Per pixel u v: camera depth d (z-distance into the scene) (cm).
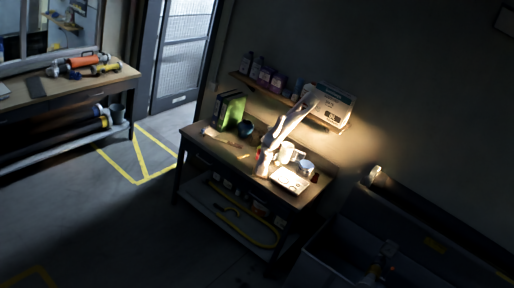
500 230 222.2
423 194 253.1
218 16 309.0
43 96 272.3
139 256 275.1
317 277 249.6
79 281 236.7
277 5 272.7
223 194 336.5
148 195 337.7
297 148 301.4
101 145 380.6
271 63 294.7
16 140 300.2
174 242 298.7
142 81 414.1
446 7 200.6
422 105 233.2
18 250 236.8
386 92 246.0
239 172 265.6
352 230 290.9
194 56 507.4
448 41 207.8
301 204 249.6
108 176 342.8
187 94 505.6
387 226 271.7
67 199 300.0
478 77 203.4
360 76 253.7
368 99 256.0
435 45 214.0
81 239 269.5
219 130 302.5
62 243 259.2
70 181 319.9
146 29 375.1
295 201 250.7
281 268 306.6
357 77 255.3
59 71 308.8
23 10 266.2
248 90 318.1
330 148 288.8
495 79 196.6
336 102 253.0
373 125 260.4
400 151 254.0
